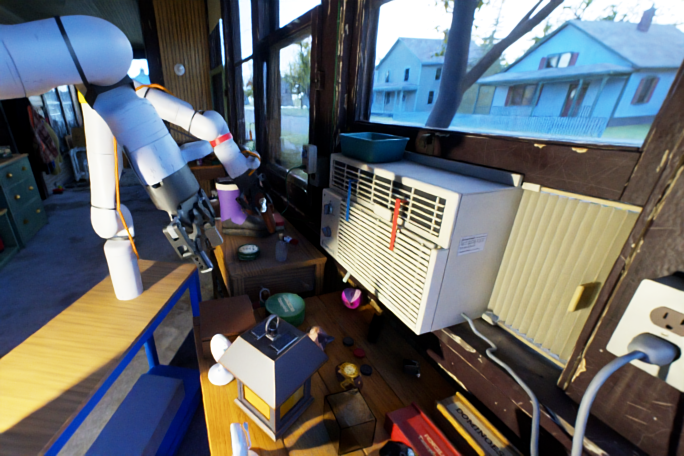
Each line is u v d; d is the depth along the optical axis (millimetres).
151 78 3434
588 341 488
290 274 1172
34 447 627
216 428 662
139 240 3353
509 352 611
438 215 585
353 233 869
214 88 3599
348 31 999
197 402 1399
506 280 648
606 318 461
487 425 616
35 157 4507
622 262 439
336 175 922
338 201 898
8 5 4351
